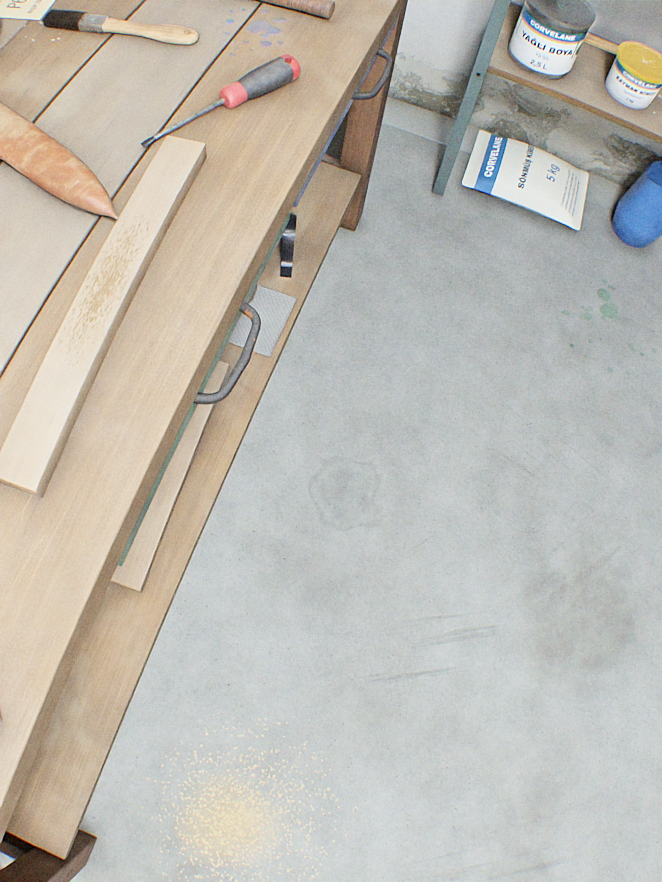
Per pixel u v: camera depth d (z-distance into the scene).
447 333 1.627
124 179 0.670
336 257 1.685
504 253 1.737
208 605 1.346
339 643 1.338
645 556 1.452
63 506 0.537
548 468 1.515
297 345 1.582
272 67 0.708
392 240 1.720
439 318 1.641
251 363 1.311
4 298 0.605
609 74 1.350
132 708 1.255
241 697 1.283
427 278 1.684
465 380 1.583
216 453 1.238
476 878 1.168
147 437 0.565
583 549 1.448
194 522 1.187
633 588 1.421
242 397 1.283
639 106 1.349
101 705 1.054
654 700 1.327
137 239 0.613
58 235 0.636
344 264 1.679
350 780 1.235
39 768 1.002
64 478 0.546
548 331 1.655
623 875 1.177
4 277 0.614
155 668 1.290
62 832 0.965
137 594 1.131
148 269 0.627
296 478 1.462
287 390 1.537
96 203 0.621
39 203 0.650
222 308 0.617
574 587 1.414
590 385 1.607
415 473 1.487
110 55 0.746
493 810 1.225
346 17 0.803
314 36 0.781
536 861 1.186
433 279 1.684
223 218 0.656
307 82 0.743
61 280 0.616
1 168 0.666
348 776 1.238
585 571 1.430
